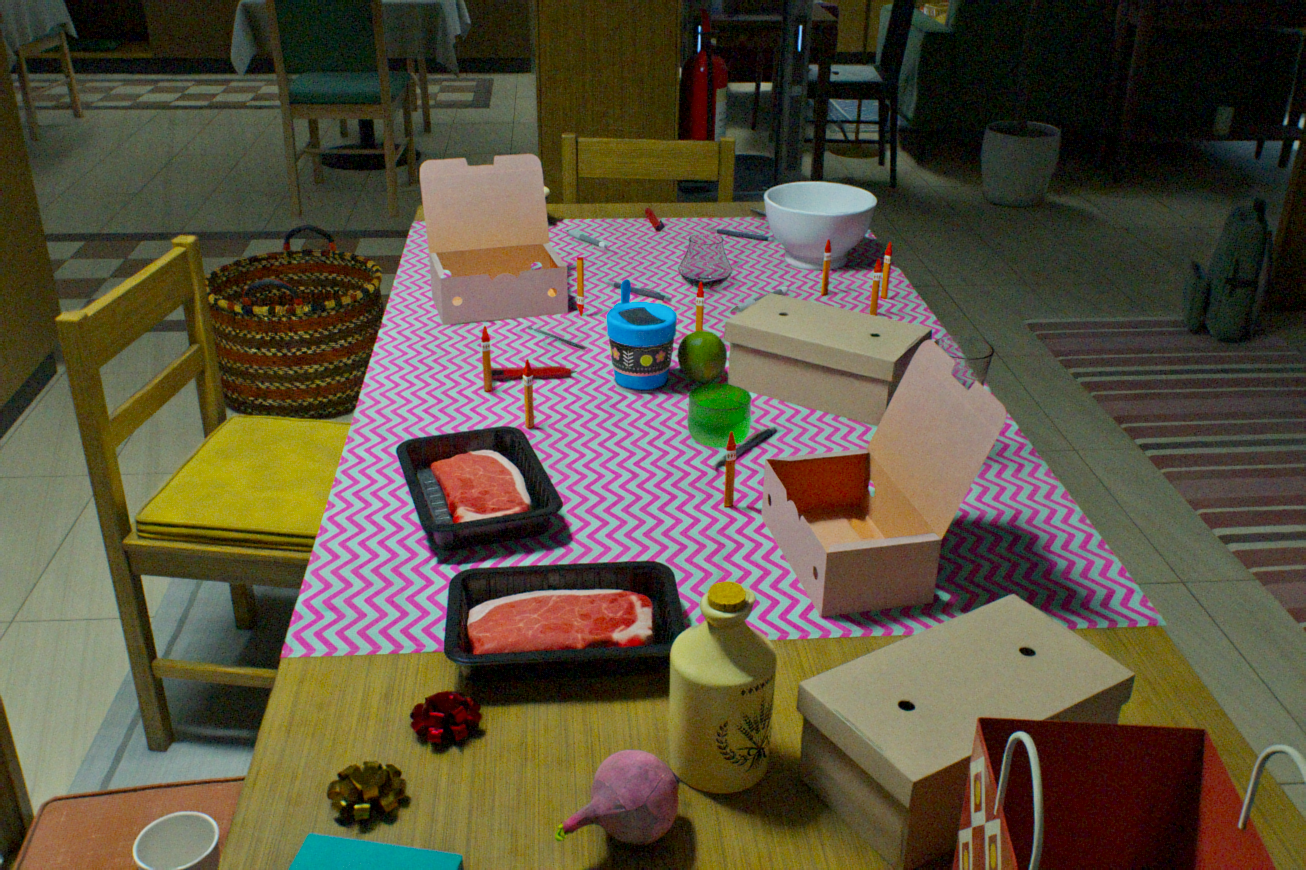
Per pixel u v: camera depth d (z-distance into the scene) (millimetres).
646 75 3676
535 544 1421
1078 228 5008
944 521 1293
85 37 7871
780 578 1366
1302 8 5339
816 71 5475
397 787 1047
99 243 4678
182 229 4846
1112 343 3932
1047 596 1342
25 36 5388
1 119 3261
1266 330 4048
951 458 1311
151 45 7341
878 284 2031
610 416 1716
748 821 1042
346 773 1056
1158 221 5106
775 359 1746
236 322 3237
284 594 2641
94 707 2317
